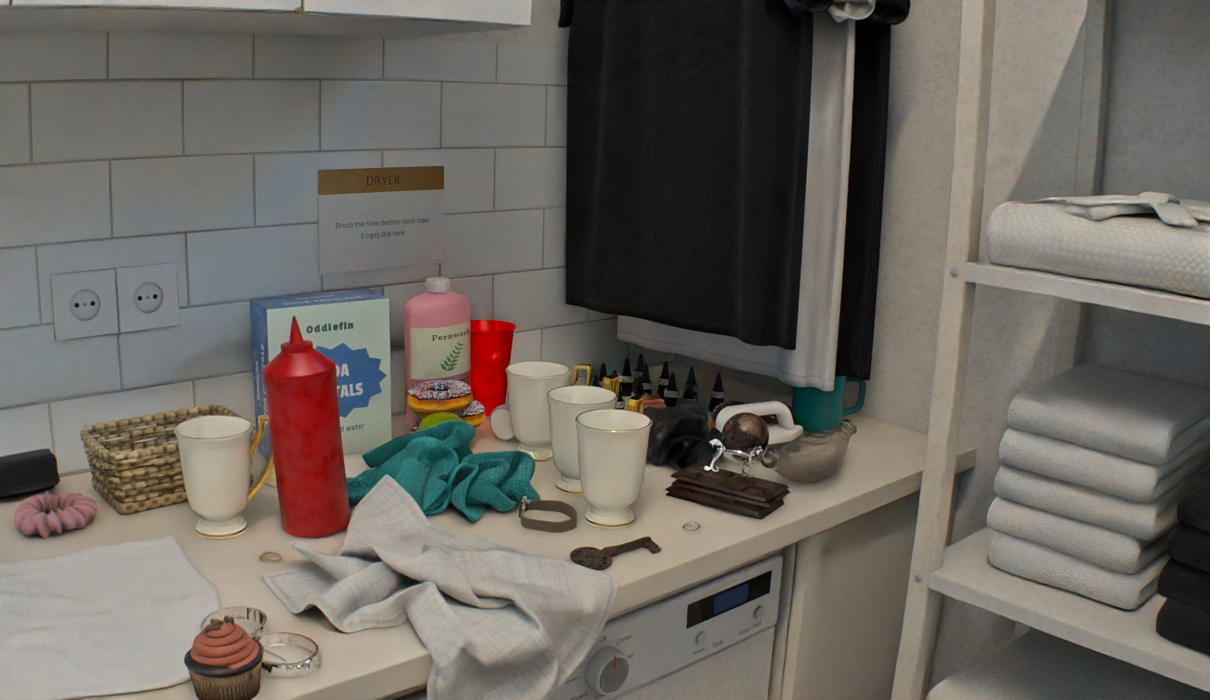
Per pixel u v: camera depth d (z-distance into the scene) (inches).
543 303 68.31
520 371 55.97
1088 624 40.47
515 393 53.96
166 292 51.17
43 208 46.50
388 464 49.39
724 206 55.20
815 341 56.51
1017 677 48.69
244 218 53.68
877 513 54.04
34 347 47.40
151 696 30.83
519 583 39.90
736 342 60.35
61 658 32.30
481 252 64.30
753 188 52.67
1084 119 50.14
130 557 40.43
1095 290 38.35
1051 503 43.53
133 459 44.31
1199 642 37.21
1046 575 43.70
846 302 58.24
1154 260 36.42
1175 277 35.99
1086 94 49.84
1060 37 51.93
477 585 38.48
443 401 54.70
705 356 62.55
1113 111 50.33
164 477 45.72
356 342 53.64
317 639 35.36
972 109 41.36
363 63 56.50
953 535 61.04
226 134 52.09
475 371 61.41
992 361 57.80
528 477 48.53
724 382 71.86
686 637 46.98
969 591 44.23
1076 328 52.04
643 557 43.35
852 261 57.92
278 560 41.35
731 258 55.44
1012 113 54.80
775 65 51.57
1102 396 44.36
